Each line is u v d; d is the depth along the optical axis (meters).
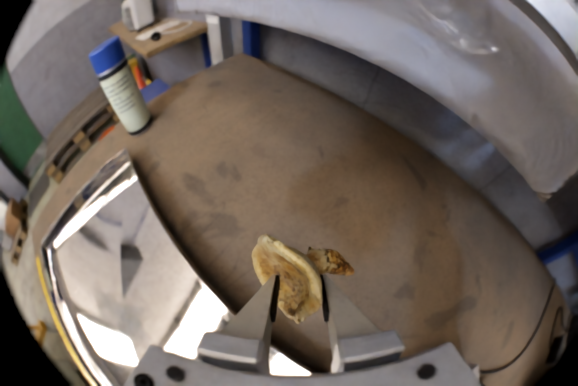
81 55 0.924
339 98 0.428
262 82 0.431
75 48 0.785
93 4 0.638
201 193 0.261
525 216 0.291
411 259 0.241
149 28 0.626
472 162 0.361
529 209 0.275
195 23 0.599
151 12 0.590
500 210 0.355
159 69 1.348
